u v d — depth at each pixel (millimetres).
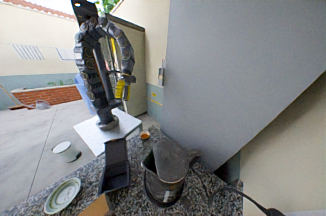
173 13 265
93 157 1113
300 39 128
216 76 245
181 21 257
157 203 255
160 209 253
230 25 184
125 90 348
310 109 186
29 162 970
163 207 245
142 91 1808
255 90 193
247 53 181
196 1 211
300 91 146
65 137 1357
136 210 248
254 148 318
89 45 369
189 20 240
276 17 137
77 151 1094
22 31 1693
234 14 173
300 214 111
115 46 1100
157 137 528
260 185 207
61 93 2306
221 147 312
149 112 2126
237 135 257
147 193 275
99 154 413
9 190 735
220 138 303
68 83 2629
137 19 1288
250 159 304
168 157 194
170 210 253
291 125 215
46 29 1905
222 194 292
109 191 261
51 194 246
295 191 137
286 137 211
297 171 150
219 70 234
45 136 1336
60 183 287
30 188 767
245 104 217
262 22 150
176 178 171
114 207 249
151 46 1286
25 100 1877
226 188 163
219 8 186
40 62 2051
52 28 1962
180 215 244
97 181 305
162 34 1067
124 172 327
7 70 1754
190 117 375
